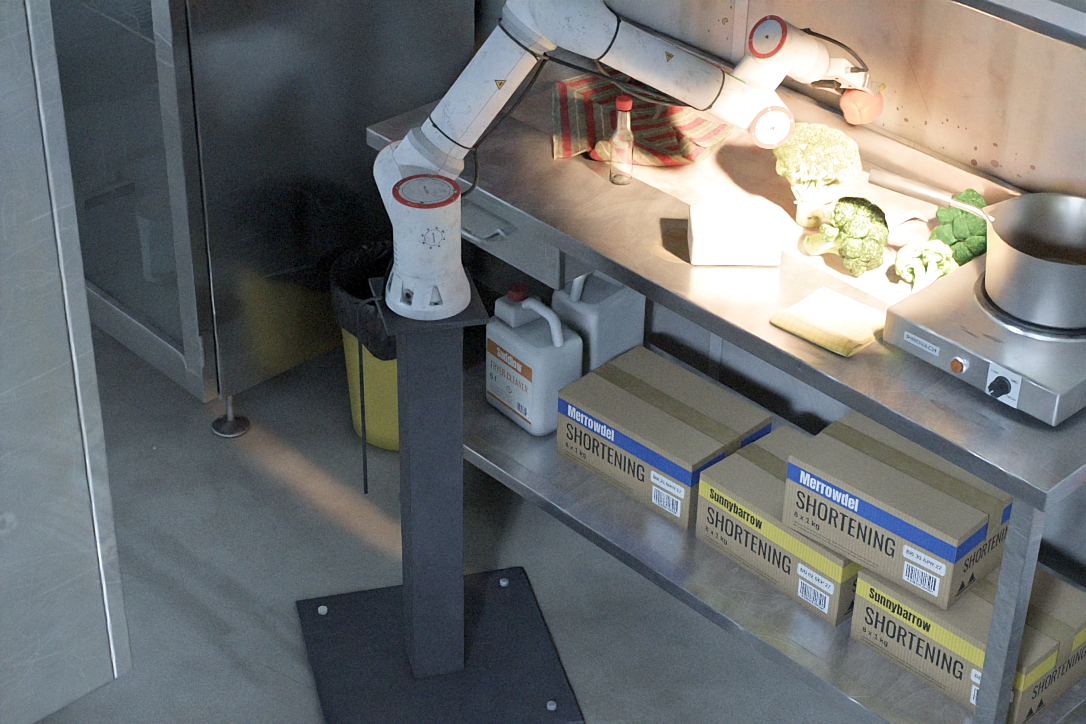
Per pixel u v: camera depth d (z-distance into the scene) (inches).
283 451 180.85
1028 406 123.64
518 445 165.28
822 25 151.96
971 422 124.05
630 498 159.55
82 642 39.96
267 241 174.07
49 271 35.57
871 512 140.35
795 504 145.33
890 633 142.83
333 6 168.18
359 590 164.96
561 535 171.41
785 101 156.40
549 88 162.22
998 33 140.27
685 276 138.06
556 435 166.54
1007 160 143.82
